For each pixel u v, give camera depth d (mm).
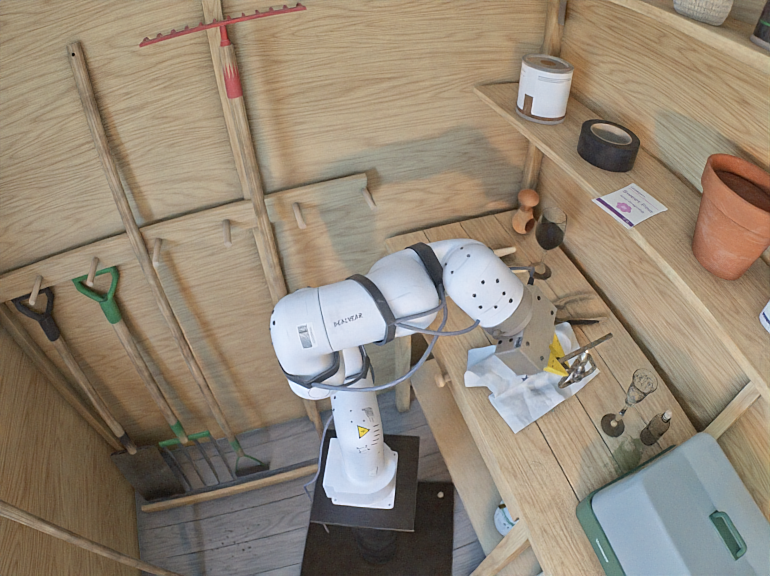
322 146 1026
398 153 1107
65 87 707
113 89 757
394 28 875
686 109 688
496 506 1319
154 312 1189
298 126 971
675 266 569
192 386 1458
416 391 1619
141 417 1484
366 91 963
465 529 1480
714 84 603
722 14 395
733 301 520
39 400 1079
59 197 859
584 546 674
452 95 1036
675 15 416
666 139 765
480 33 937
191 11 713
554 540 688
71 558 959
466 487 1368
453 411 1559
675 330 874
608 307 1101
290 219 1139
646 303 954
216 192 1013
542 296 599
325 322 508
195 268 1140
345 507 890
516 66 1025
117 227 973
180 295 1182
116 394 1359
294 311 510
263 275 1236
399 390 1688
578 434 826
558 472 776
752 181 527
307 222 1163
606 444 807
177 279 1142
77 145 801
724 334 489
